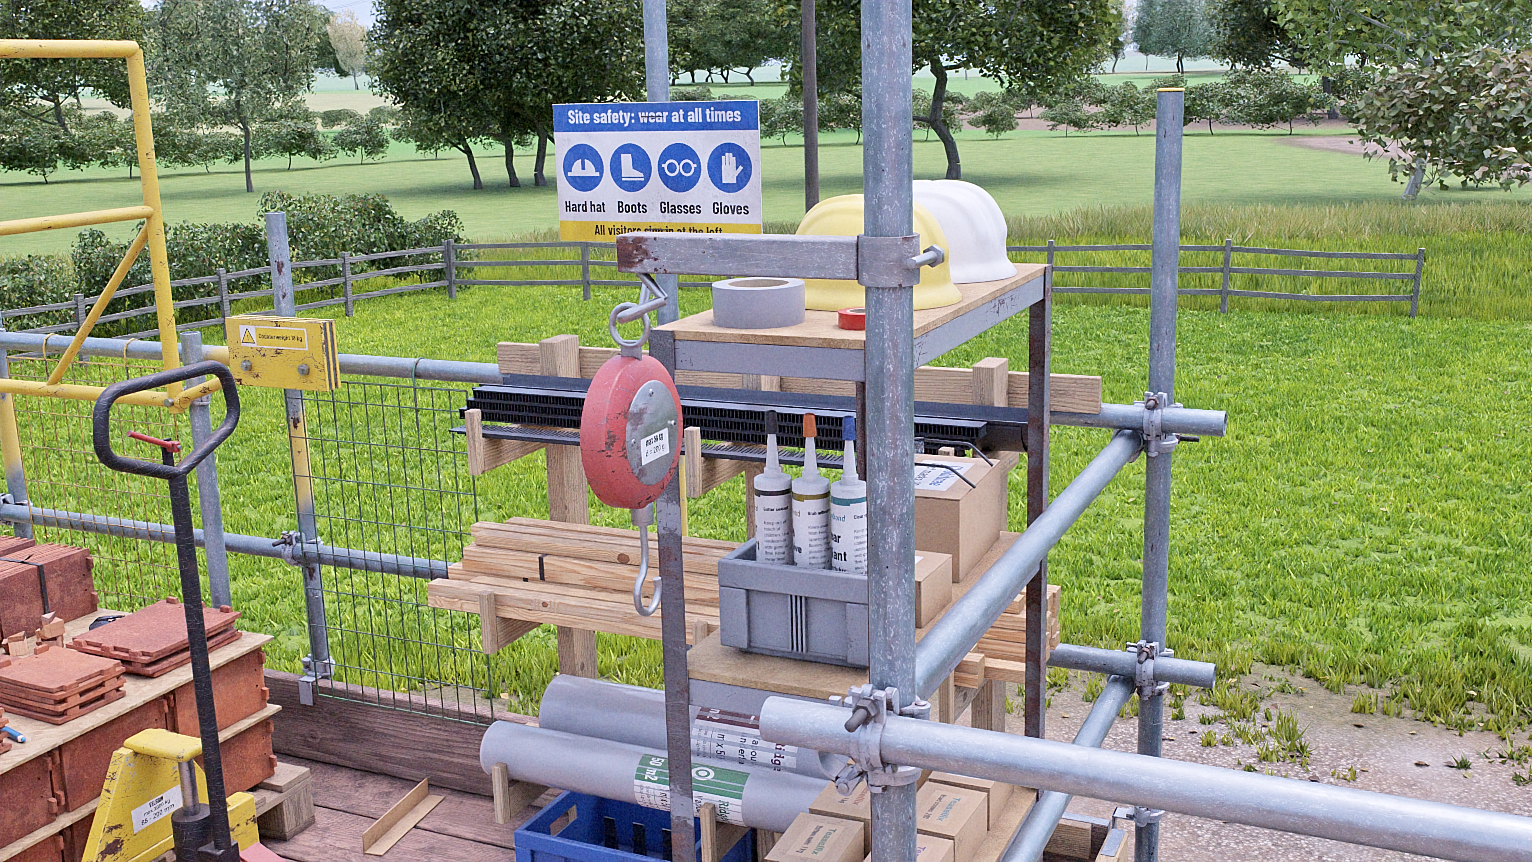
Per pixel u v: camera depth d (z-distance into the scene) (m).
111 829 3.036
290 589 12.979
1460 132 46.766
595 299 29.492
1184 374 20.927
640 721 3.186
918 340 1.807
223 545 3.883
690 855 1.994
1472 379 19.865
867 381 1.504
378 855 3.502
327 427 19.150
